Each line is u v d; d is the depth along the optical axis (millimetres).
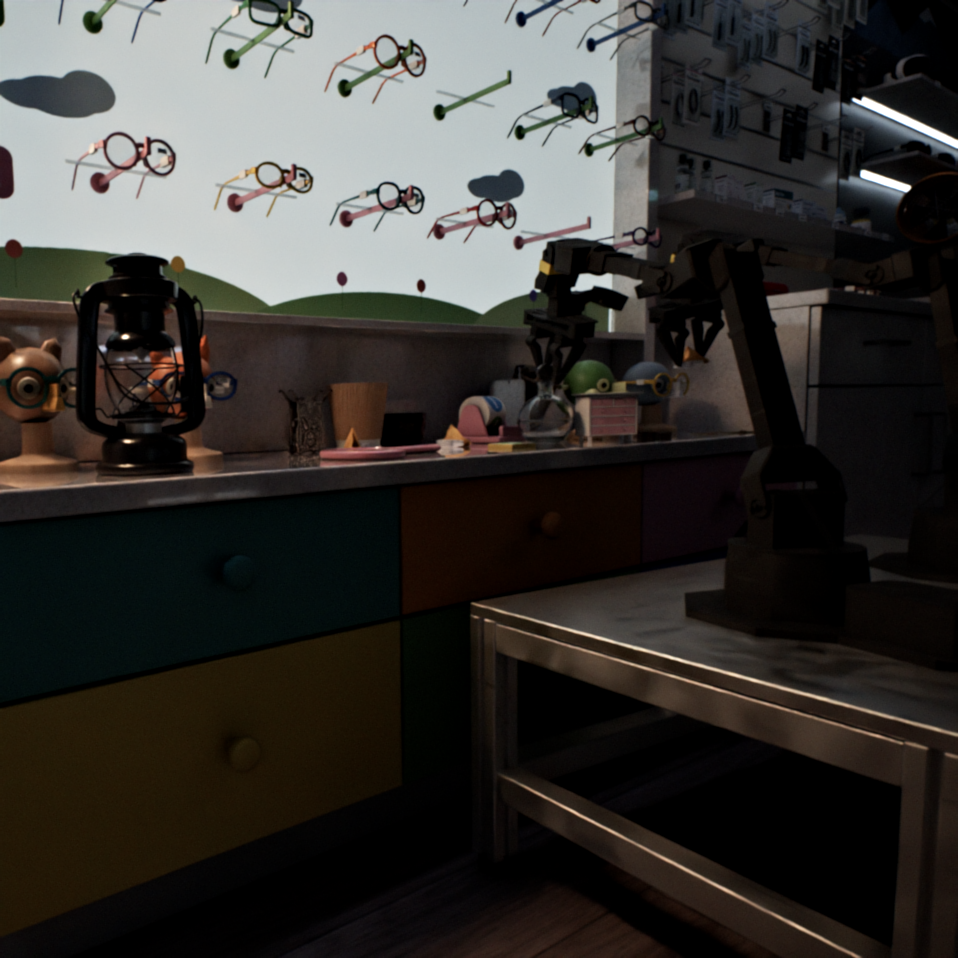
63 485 746
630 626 853
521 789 926
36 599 746
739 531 922
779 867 985
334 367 1397
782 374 892
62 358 1128
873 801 1139
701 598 932
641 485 1284
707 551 1421
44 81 1091
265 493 867
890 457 1803
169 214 1205
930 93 2418
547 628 873
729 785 1198
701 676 723
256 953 851
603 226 1789
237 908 928
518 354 1661
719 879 734
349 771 974
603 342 1792
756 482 854
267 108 1289
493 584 1099
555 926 884
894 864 983
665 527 1324
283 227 1320
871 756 610
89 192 1135
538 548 1148
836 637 775
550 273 1260
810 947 658
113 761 800
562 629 856
